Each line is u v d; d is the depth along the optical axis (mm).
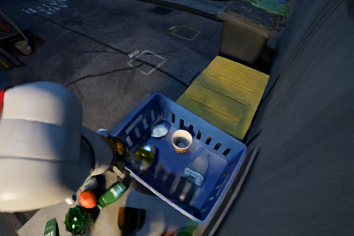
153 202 587
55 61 2340
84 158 173
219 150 657
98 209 553
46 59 2377
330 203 158
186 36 2713
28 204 85
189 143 652
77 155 127
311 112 326
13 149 84
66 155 110
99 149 204
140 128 673
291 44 1081
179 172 650
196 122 620
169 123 756
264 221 266
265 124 781
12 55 2457
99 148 204
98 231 506
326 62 353
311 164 231
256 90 1066
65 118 112
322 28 510
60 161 105
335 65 304
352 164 159
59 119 107
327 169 188
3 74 2163
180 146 706
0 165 80
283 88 756
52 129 101
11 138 85
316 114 296
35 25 3126
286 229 196
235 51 1505
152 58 2351
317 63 411
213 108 992
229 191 577
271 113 770
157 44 2549
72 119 119
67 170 109
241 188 560
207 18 3176
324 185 178
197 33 2785
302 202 199
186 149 653
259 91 1059
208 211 444
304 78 481
